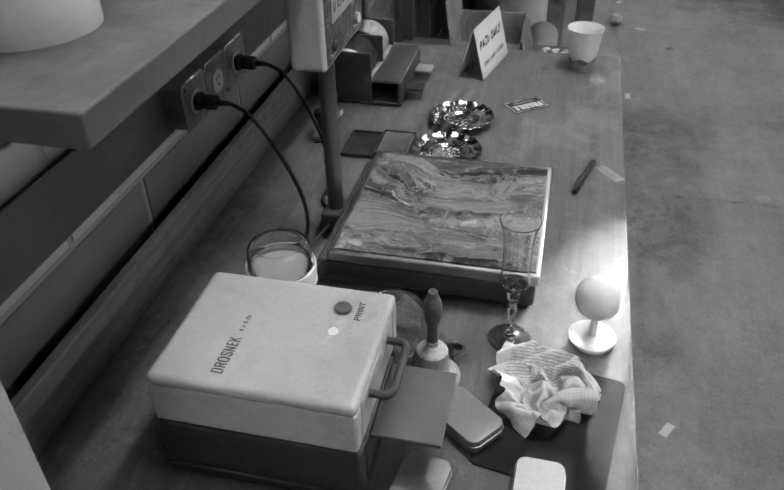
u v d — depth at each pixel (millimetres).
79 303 1107
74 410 1031
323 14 1040
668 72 4043
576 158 1575
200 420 872
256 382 834
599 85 1872
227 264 1296
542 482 895
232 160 1454
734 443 2023
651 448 2014
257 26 1538
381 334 899
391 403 918
